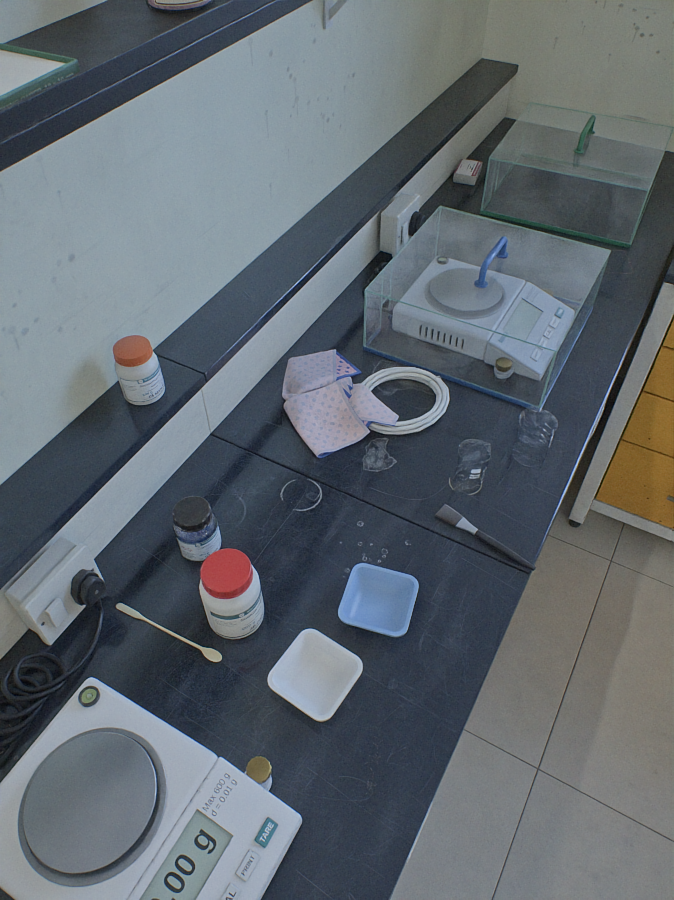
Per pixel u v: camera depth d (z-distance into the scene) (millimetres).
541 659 1662
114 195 841
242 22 690
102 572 911
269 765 711
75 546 817
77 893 617
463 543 935
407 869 1373
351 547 932
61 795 660
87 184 798
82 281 846
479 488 996
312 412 1084
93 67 555
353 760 749
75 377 895
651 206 1513
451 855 1389
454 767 1500
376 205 1282
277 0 726
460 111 1548
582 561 1843
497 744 1531
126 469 915
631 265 1364
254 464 1033
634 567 1828
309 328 1247
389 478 1011
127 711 726
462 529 949
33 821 646
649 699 1593
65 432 903
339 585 893
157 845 643
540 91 1750
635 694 1601
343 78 1210
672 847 1393
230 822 669
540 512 966
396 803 720
